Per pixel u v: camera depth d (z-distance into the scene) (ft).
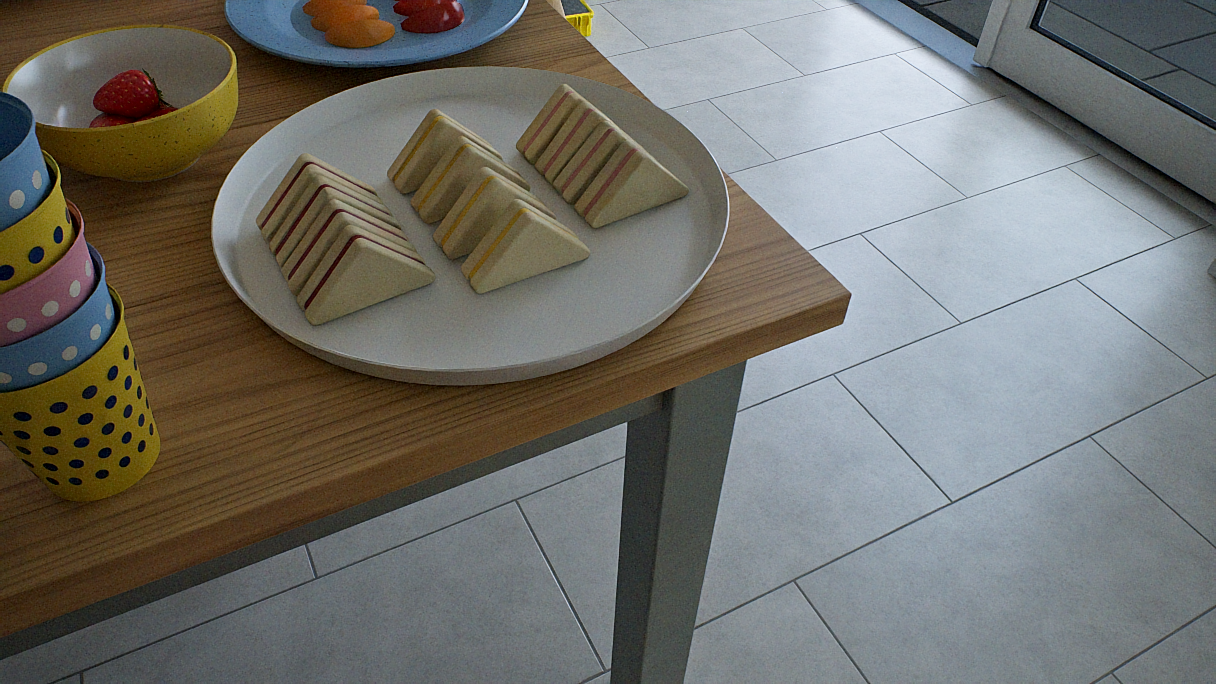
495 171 1.965
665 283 1.852
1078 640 3.969
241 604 3.966
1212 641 3.986
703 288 1.860
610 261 1.898
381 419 1.579
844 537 4.317
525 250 1.785
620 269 1.880
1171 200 6.462
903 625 3.995
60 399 1.254
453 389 1.635
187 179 2.080
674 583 2.685
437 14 2.571
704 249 1.938
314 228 1.773
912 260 5.869
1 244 1.085
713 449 2.277
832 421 4.845
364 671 3.765
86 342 1.250
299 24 2.608
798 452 4.684
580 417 1.695
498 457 1.940
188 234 1.934
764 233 2.001
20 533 1.391
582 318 1.768
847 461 4.651
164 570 1.432
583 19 7.885
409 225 1.965
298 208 1.830
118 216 1.971
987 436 4.804
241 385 1.626
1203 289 5.750
